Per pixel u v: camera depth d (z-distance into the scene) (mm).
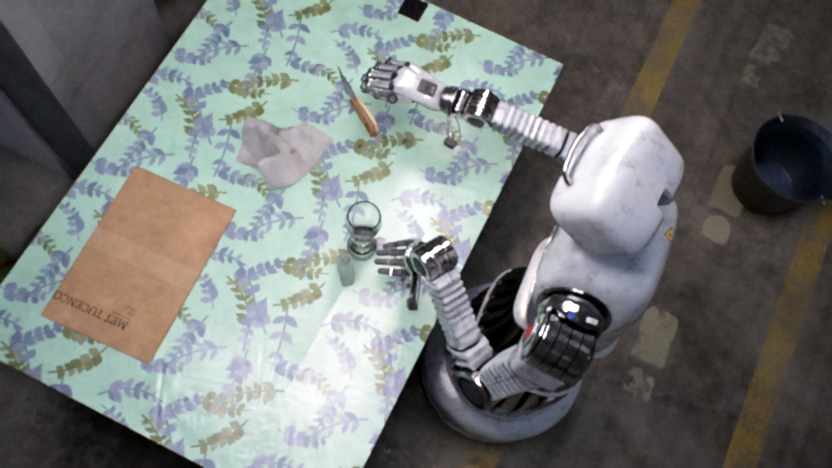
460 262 1750
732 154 2719
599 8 2882
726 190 2667
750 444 2381
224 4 1926
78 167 2287
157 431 1576
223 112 1827
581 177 1041
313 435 1598
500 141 1861
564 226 1069
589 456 2331
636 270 1154
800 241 2627
